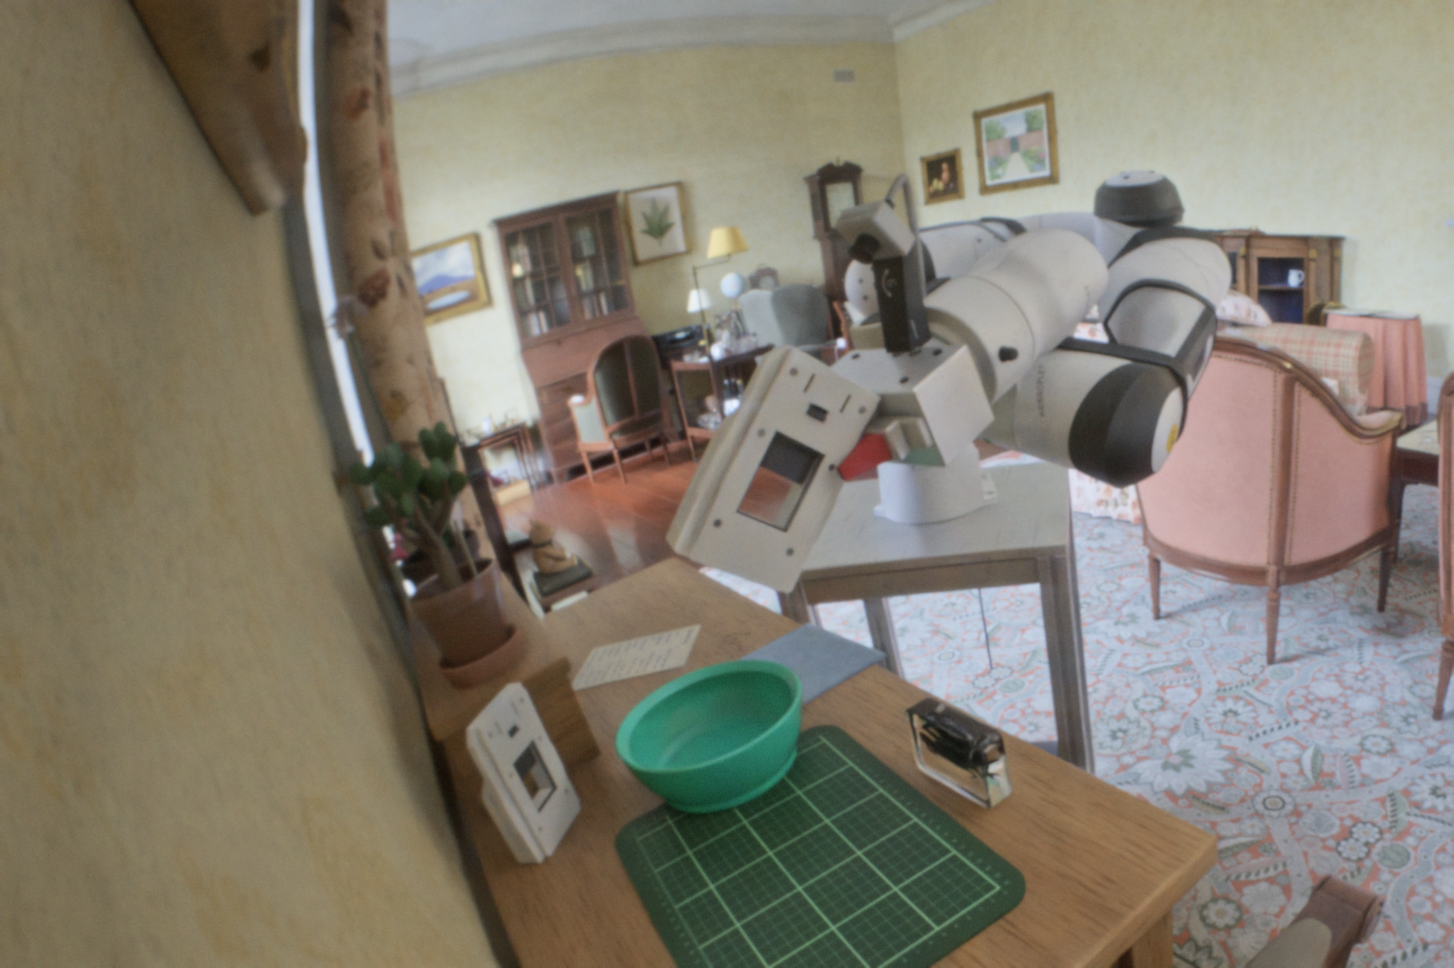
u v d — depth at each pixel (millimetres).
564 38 3777
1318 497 1923
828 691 734
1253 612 2476
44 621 57
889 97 6250
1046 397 569
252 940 122
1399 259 4477
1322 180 4508
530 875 524
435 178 3651
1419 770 1778
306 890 179
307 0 817
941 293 477
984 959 463
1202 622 2434
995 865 528
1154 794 1762
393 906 280
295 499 396
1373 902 631
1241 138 4681
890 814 576
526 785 606
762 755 569
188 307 173
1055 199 5893
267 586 261
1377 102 4001
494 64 3535
